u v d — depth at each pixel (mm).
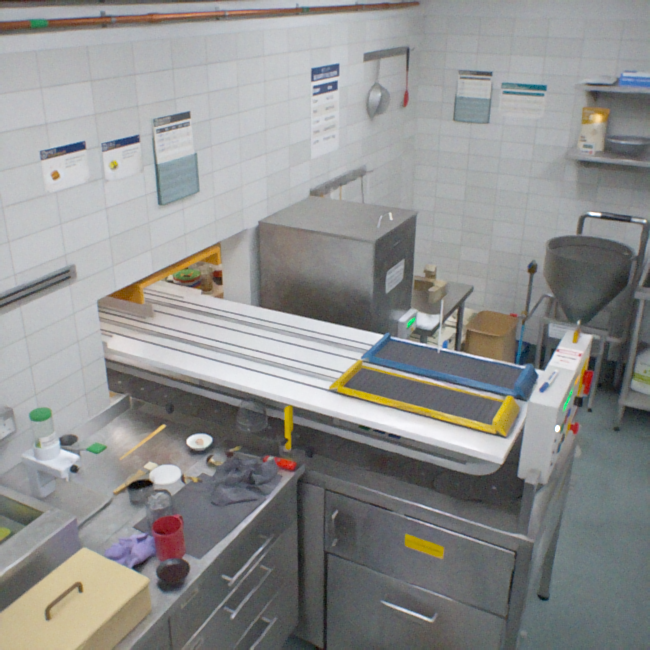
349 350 2798
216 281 4257
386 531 2417
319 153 3682
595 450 4024
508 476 2468
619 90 3901
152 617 1848
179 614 1991
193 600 2042
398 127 4518
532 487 2106
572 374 2237
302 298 3303
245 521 2179
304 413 2762
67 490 2286
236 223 3158
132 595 1782
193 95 2735
